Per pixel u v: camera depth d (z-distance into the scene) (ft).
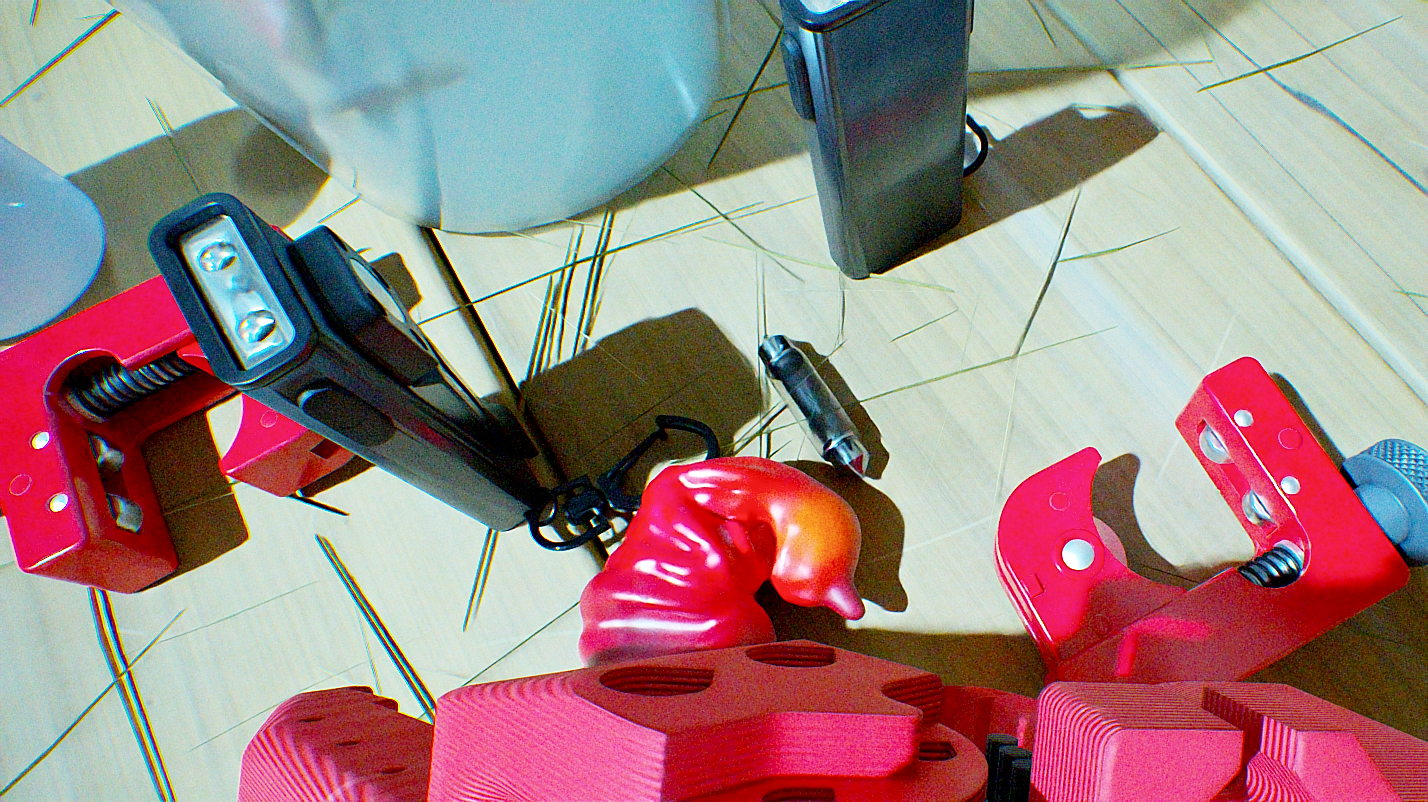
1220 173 0.594
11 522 0.447
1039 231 0.575
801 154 0.600
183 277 0.328
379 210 0.588
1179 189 0.585
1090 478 0.457
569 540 0.484
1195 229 0.574
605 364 0.546
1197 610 0.423
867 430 0.527
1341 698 0.467
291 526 0.509
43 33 0.650
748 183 0.592
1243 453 0.459
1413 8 0.637
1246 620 0.421
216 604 0.493
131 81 0.632
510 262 0.573
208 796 0.457
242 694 0.475
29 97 0.629
